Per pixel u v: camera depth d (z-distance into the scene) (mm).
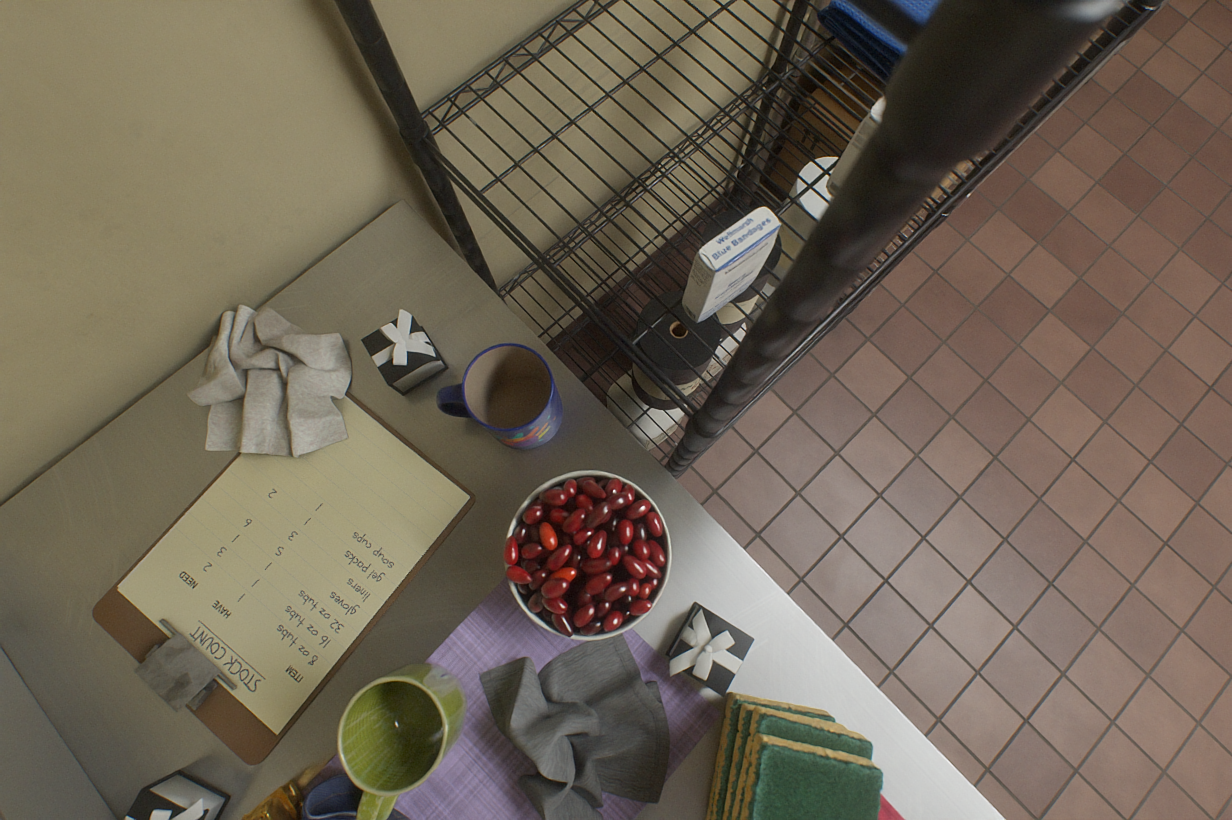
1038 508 1492
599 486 506
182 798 485
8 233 411
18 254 425
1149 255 1674
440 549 565
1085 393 1569
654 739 524
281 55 456
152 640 536
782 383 1555
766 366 314
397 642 544
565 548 485
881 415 1541
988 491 1499
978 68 116
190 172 473
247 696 525
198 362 603
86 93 383
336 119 534
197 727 522
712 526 576
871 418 1538
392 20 501
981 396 1560
